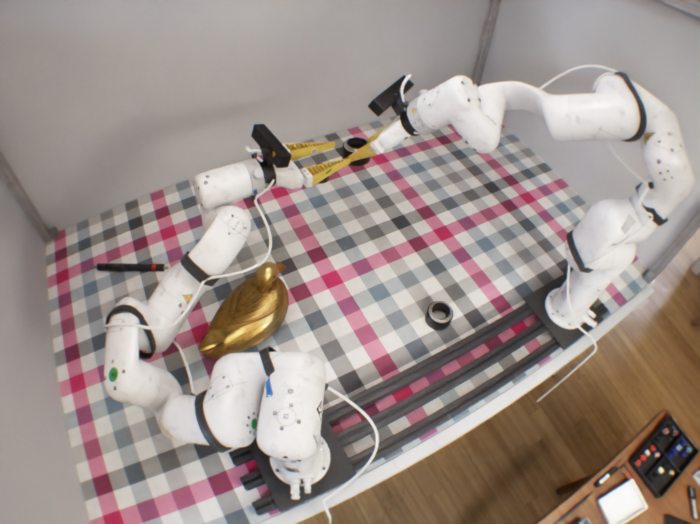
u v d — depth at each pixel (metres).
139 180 1.272
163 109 1.137
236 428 0.621
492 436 1.690
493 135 0.742
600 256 0.825
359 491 0.841
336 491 0.780
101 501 0.765
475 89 0.728
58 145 1.019
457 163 1.476
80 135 1.041
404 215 1.313
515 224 1.316
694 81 0.873
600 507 0.844
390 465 0.878
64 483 0.718
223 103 1.231
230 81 1.185
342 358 1.026
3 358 0.691
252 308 0.984
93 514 0.744
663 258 1.139
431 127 0.792
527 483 1.561
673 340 1.978
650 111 0.652
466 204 1.356
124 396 0.640
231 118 1.287
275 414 0.595
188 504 0.791
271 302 0.995
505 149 1.547
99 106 1.014
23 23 0.746
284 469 0.749
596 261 0.803
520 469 1.599
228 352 0.959
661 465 0.902
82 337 1.008
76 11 0.791
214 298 1.108
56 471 0.710
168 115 1.161
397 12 1.263
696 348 1.946
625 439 1.657
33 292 0.973
